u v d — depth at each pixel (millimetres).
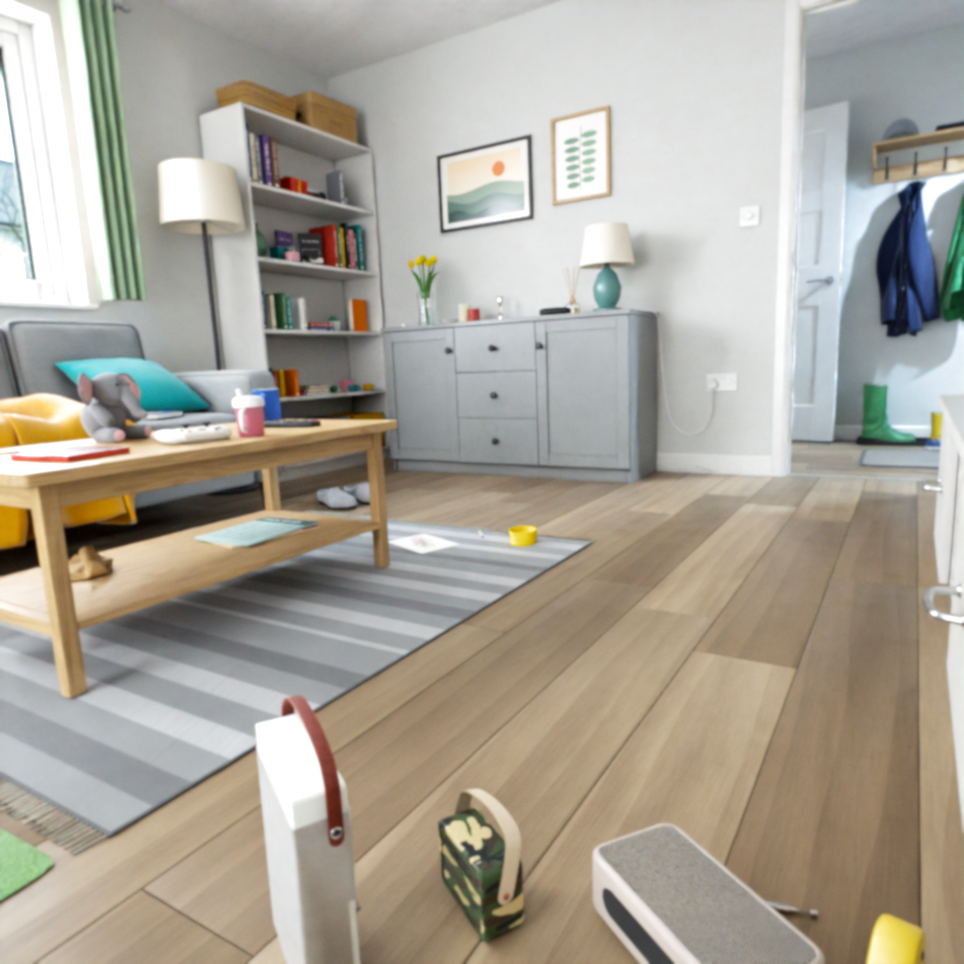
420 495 3183
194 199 3116
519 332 3406
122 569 1623
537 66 3575
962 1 3630
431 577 1928
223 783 1006
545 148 3627
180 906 776
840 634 1441
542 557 2079
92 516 2178
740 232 3209
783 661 1327
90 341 2851
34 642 1568
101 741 1127
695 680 1264
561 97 3537
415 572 1981
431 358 3714
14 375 2643
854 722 1100
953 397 1781
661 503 2795
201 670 1383
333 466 4067
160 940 731
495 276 3906
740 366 3308
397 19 3574
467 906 737
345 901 606
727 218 3228
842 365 4451
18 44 2971
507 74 3667
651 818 891
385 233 4247
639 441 3331
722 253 3265
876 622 1496
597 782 975
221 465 1539
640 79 3323
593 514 2648
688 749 1044
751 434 3335
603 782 971
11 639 1592
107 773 1035
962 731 829
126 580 1533
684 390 3465
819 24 3821
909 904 737
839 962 671
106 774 1033
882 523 2334
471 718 1162
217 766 1042
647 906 650
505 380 3493
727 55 3113
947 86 3940
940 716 1107
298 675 1342
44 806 969
